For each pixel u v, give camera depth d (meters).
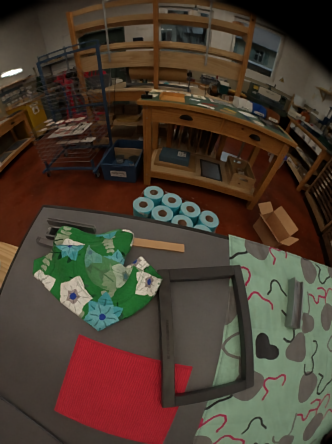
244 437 0.141
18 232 1.519
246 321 0.239
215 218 0.969
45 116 2.426
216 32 0.991
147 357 0.243
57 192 1.731
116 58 0.894
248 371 0.197
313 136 1.062
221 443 0.145
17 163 2.252
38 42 1.347
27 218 1.595
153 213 1.001
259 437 0.132
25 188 1.851
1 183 2.025
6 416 0.175
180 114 0.923
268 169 1.041
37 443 0.154
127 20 0.499
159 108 0.922
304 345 0.204
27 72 1.730
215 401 0.194
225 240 0.333
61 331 0.269
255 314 0.257
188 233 0.345
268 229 1.197
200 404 0.196
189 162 1.529
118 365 0.239
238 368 0.216
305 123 1.134
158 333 0.263
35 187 1.829
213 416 0.179
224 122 0.857
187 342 0.252
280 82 1.310
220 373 0.218
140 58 0.871
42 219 0.387
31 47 1.327
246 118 0.787
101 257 0.294
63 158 2.084
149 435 0.172
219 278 0.294
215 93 1.092
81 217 0.379
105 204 1.586
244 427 0.153
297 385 0.166
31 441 0.154
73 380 0.226
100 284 0.285
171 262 0.319
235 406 0.181
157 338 0.259
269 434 0.128
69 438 0.169
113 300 0.274
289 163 1.826
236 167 1.516
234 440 0.143
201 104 0.858
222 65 0.724
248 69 1.457
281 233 1.231
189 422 0.181
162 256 0.325
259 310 0.259
